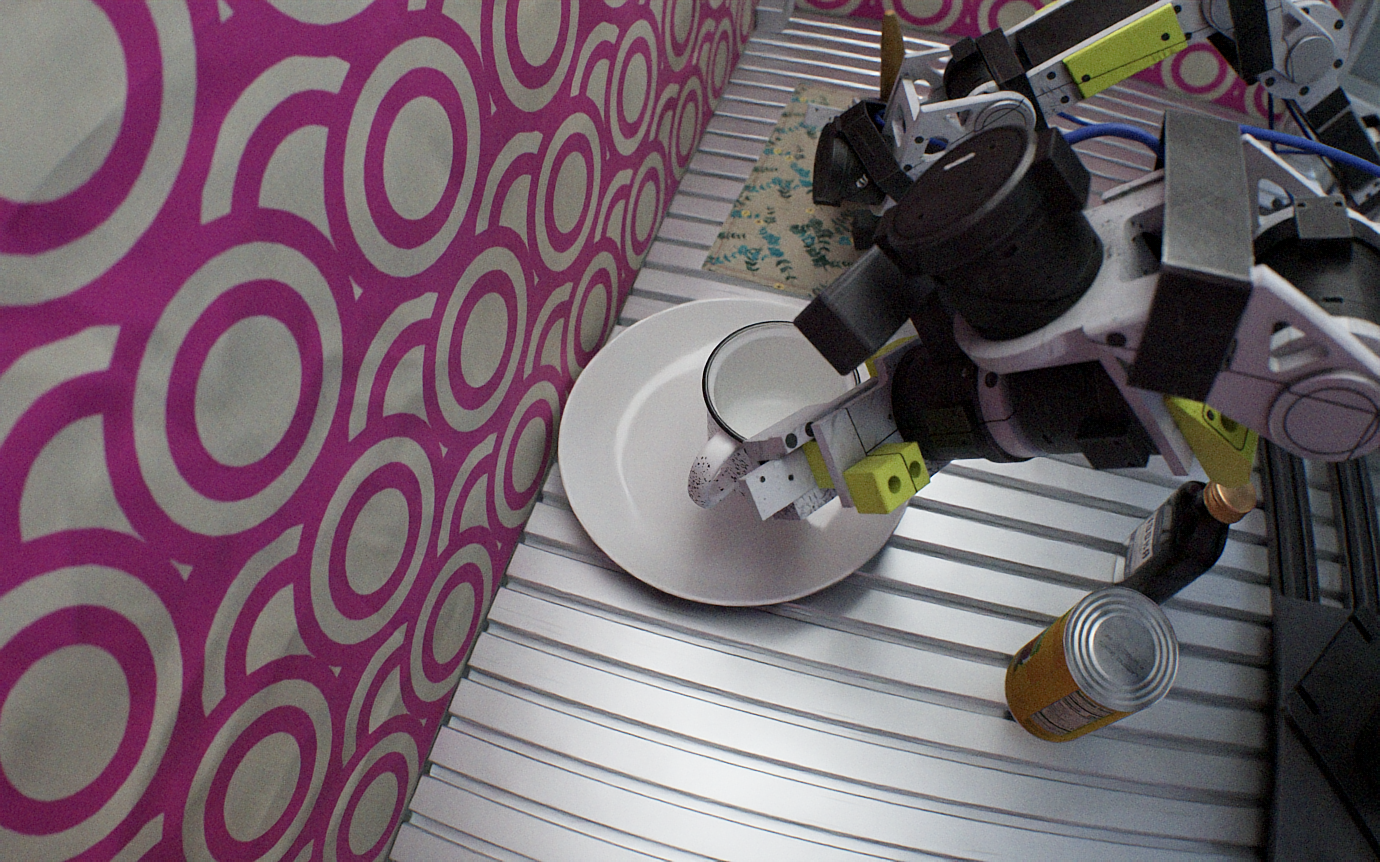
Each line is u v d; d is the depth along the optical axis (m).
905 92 0.523
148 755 0.216
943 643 0.494
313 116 0.242
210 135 0.200
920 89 0.852
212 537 0.240
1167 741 0.447
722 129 0.810
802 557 0.520
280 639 0.288
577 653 0.510
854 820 0.429
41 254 0.153
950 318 0.298
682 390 0.605
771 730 0.464
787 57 0.894
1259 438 0.558
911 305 0.283
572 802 0.442
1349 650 0.411
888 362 0.342
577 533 0.548
